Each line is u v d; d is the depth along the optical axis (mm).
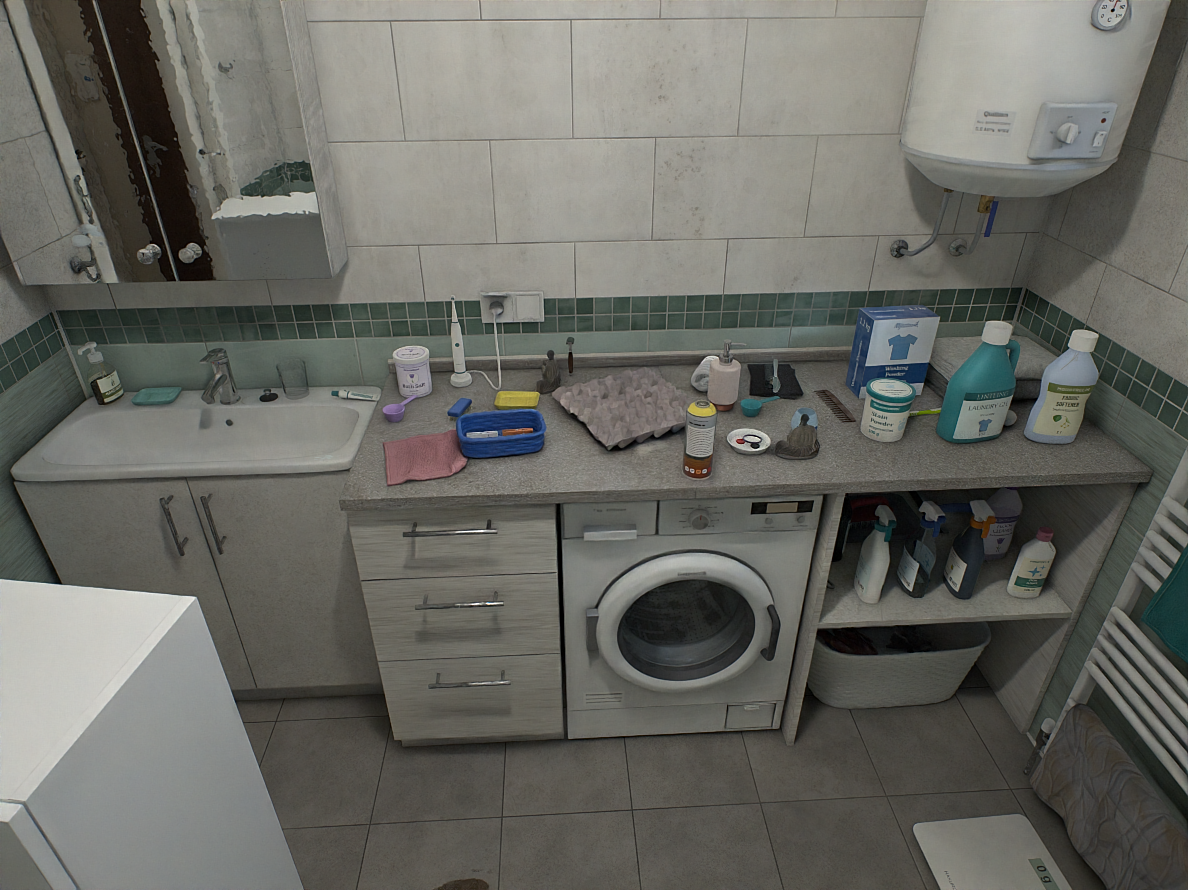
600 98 1763
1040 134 1422
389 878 1781
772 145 1839
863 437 1766
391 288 1971
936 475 1626
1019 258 2024
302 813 1923
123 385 2070
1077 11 1333
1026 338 2007
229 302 1966
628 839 1860
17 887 758
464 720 1961
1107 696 1804
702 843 1850
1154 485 1640
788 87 1774
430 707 1929
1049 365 1678
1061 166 1463
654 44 1712
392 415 1820
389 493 1578
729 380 1826
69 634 893
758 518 1721
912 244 1987
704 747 2085
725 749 2079
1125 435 1719
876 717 2168
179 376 2065
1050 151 1437
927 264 2018
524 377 2050
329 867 1804
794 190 1898
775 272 2006
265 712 2194
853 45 1735
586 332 2065
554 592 1751
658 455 1702
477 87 1737
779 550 1779
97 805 801
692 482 1607
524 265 1959
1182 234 1546
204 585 1937
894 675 2102
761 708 2069
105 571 1897
